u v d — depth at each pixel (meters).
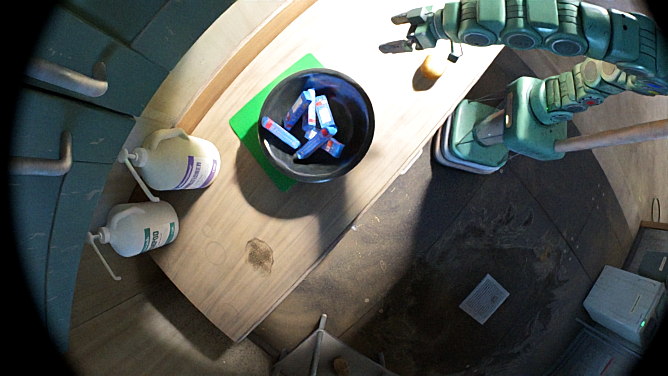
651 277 1.008
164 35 0.136
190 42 0.165
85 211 0.153
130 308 0.872
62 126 0.092
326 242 0.667
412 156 0.673
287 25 0.672
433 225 1.554
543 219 1.554
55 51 0.059
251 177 0.671
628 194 1.564
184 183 0.523
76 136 0.110
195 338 1.095
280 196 0.669
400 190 1.559
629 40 0.163
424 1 0.682
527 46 0.302
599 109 1.583
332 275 1.548
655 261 1.021
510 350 1.531
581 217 1.553
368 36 0.679
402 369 1.531
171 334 0.977
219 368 1.028
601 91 0.432
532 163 1.562
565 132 0.740
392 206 1.557
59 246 0.126
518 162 1.563
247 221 0.668
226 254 0.666
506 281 1.545
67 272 0.146
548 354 1.525
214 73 0.586
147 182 0.457
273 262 0.666
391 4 0.681
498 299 1.550
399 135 0.673
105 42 0.092
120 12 0.090
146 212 0.534
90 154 0.133
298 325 1.540
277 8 0.590
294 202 0.669
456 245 1.552
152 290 1.117
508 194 1.558
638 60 0.166
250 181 0.670
